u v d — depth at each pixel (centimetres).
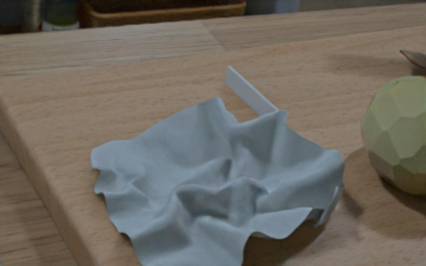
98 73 49.4
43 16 199.6
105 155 43.1
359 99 51.1
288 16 62.5
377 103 44.5
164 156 43.7
